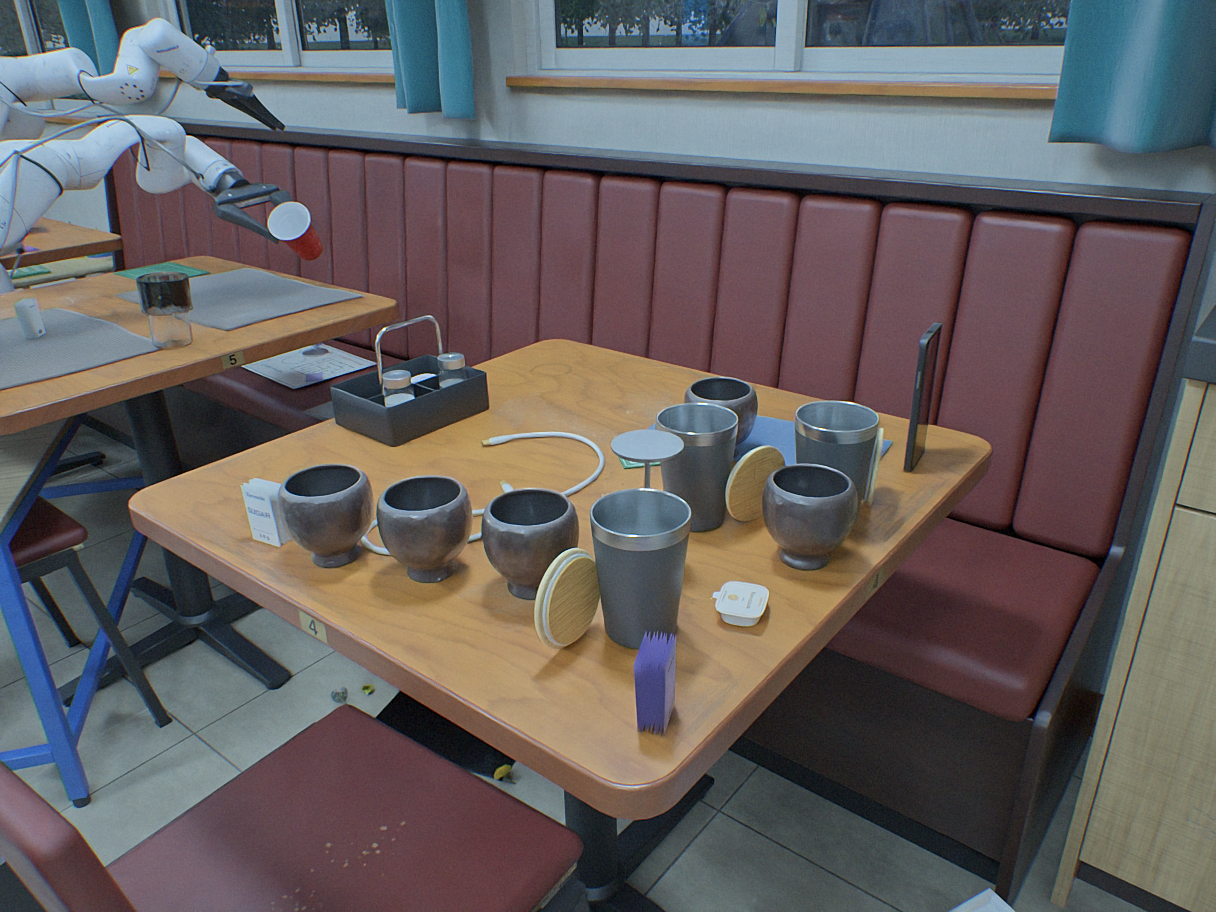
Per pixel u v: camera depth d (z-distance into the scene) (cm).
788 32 169.0
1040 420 147.1
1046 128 143.4
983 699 123.2
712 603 83.9
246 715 182.9
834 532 84.9
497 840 96.4
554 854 94.8
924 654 127.0
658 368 142.7
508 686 73.7
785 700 151.4
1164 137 121.5
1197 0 115.3
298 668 196.3
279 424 218.2
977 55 153.5
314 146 249.5
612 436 119.0
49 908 62.9
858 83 155.7
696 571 88.9
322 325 167.8
